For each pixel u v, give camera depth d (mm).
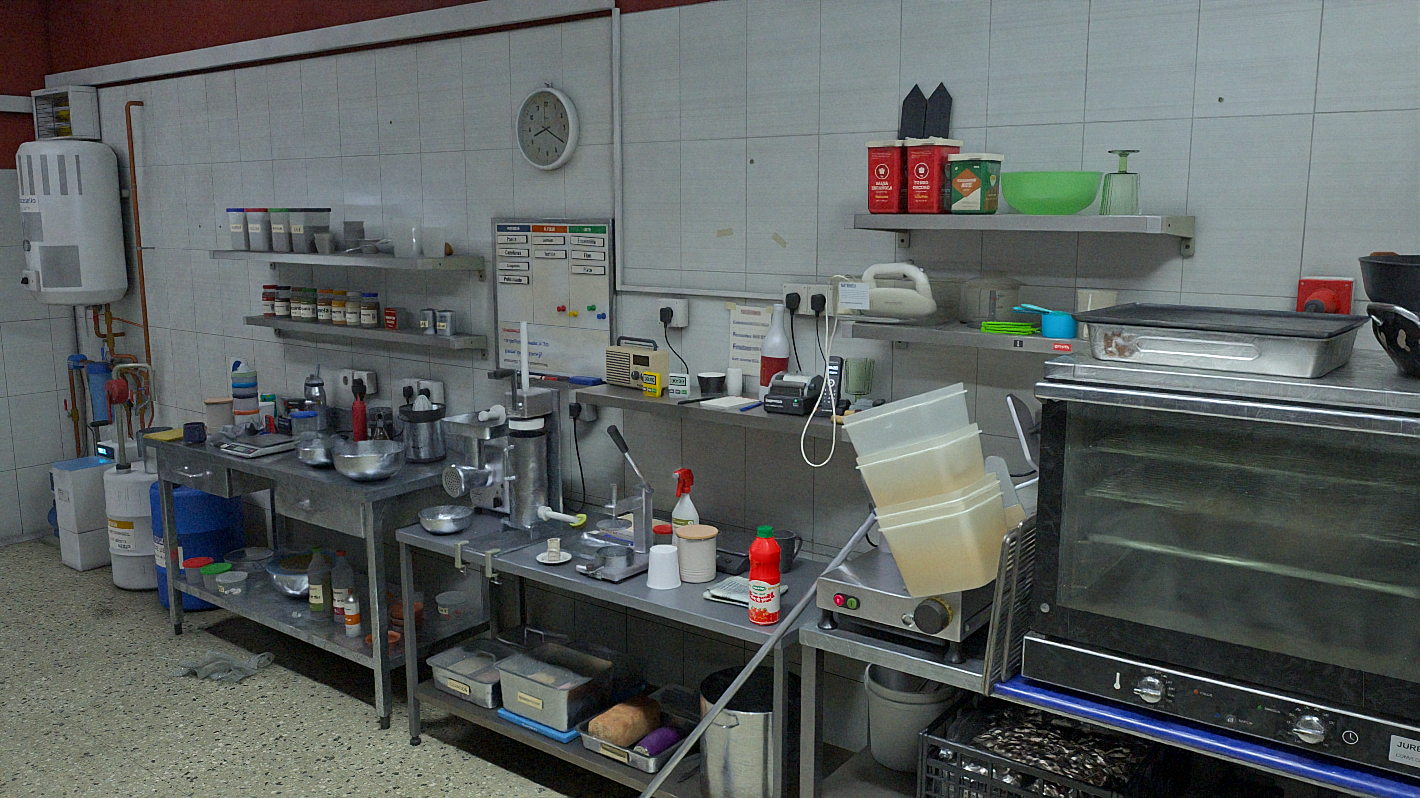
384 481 3763
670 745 3210
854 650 2430
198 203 5145
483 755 3643
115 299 5481
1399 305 1828
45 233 5233
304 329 4496
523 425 3431
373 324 4299
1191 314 2218
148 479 5104
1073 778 2202
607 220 3597
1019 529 2085
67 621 4812
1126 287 2653
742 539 3309
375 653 3778
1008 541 2072
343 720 3890
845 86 3036
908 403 2461
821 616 2578
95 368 5711
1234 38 2439
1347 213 2353
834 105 3064
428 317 4083
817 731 2553
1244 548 2053
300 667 4337
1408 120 2264
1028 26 2711
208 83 4958
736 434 3424
